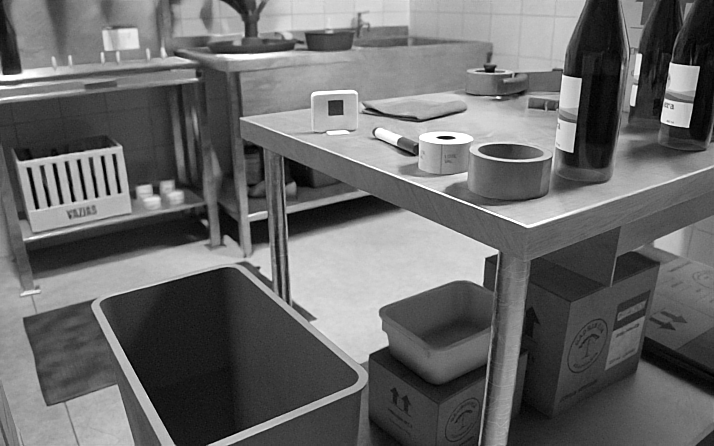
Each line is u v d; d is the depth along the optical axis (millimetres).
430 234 2781
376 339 1938
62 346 1897
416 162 797
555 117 1087
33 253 2627
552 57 2677
